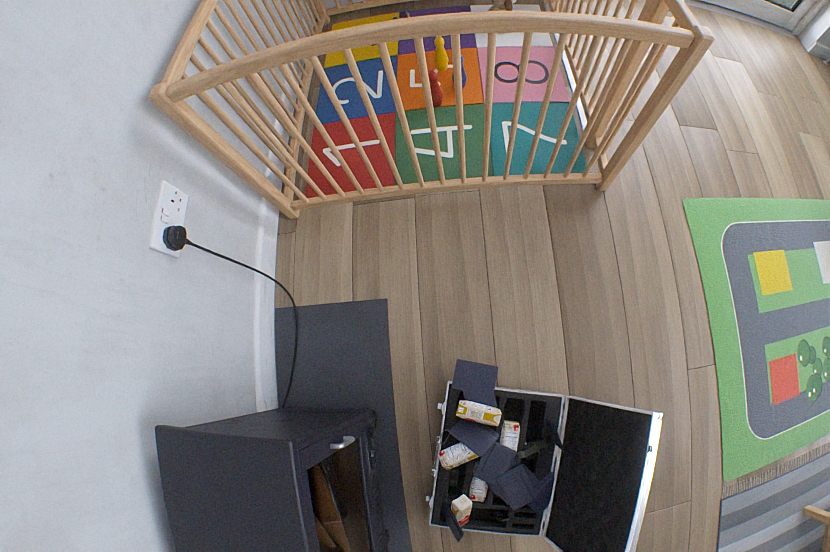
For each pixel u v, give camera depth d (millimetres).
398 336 961
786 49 1223
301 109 1018
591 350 954
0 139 168
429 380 941
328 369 940
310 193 1025
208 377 653
